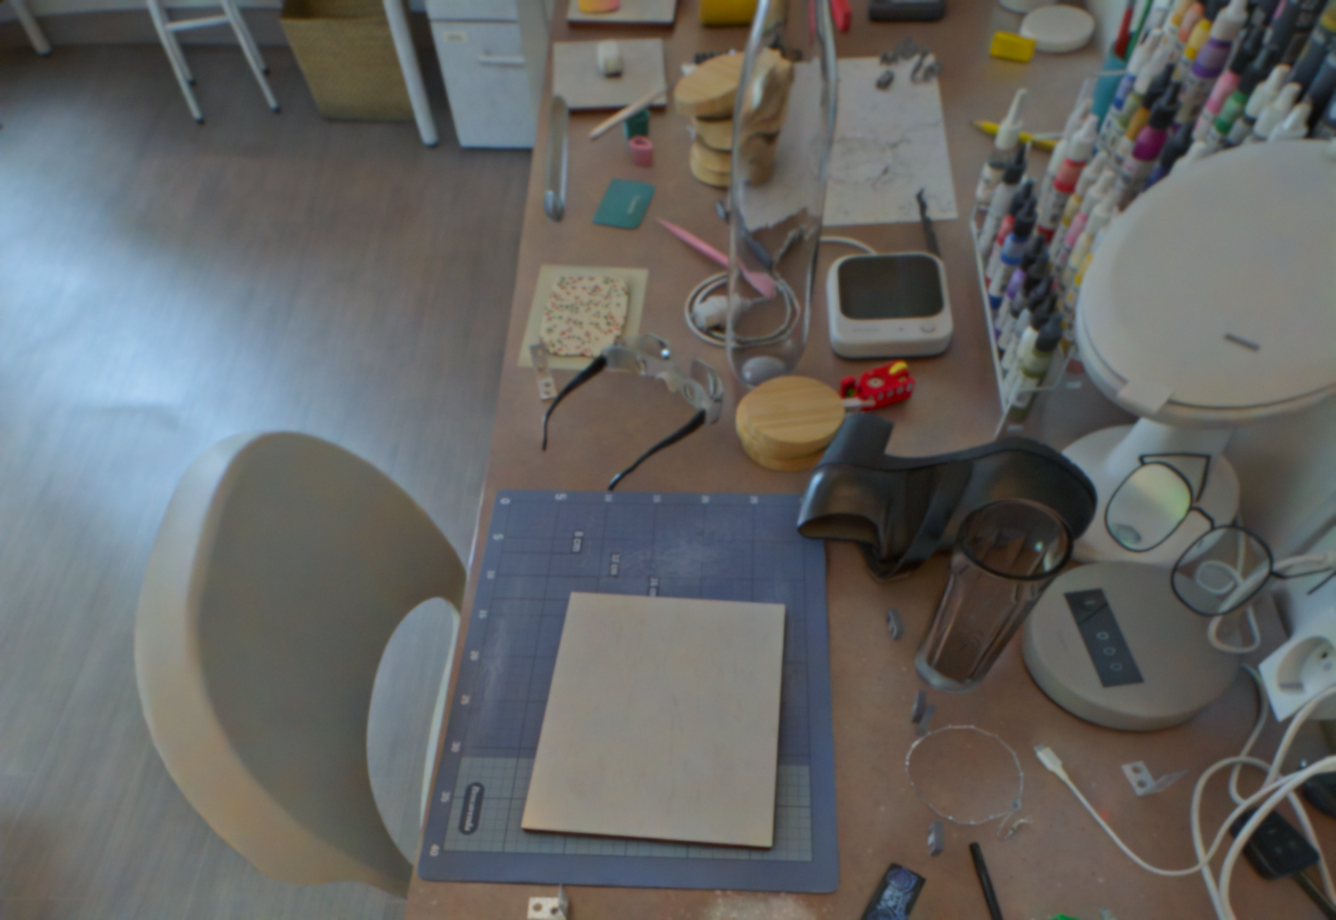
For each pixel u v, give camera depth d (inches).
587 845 19.78
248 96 92.43
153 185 85.34
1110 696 20.37
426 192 85.27
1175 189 16.21
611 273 30.22
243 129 89.74
